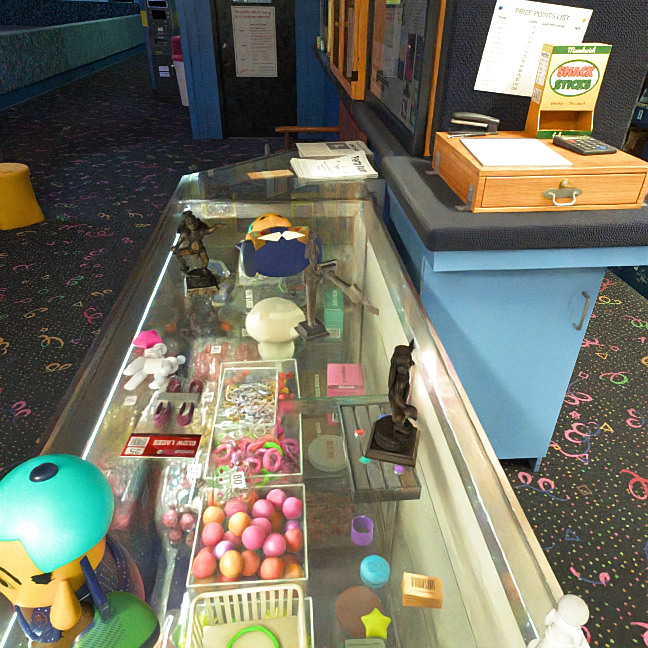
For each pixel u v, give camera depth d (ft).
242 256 3.747
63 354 8.482
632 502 6.129
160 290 10.360
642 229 4.161
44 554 1.422
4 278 10.702
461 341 5.276
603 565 5.449
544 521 5.878
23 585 1.462
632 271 10.633
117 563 1.758
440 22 5.295
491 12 4.998
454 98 5.365
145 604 1.678
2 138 20.668
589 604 5.103
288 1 19.371
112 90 31.307
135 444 2.434
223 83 20.598
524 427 5.981
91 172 17.104
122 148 19.820
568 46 4.699
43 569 1.437
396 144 6.502
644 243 4.228
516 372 5.546
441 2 5.207
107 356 3.079
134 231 12.931
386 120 7.278
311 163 6.478
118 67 40.694
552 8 5.021
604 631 4.897
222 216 5.397
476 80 5.283
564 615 1.428
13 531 1.414
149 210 14.208
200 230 3.547
